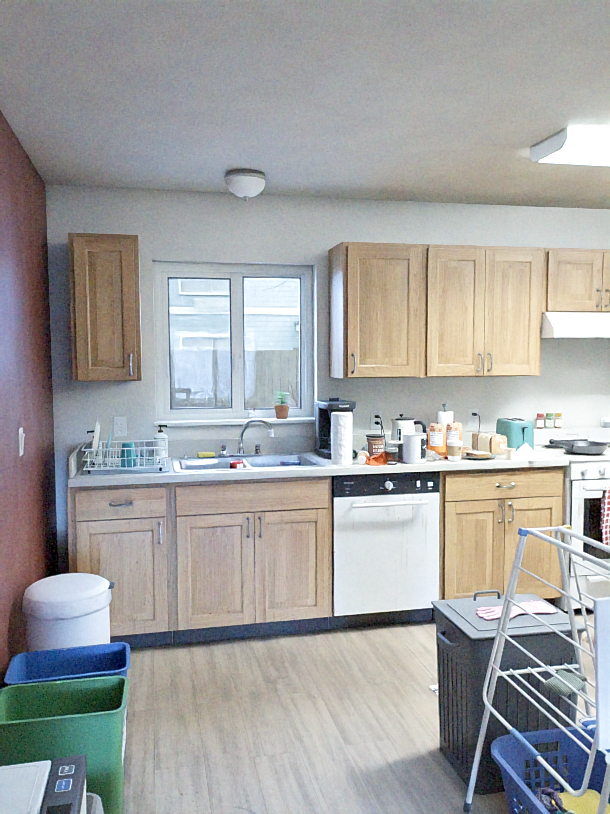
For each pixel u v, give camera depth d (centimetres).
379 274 394.7
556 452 421.6
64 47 215.3
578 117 281.0
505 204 441.4
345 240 423.2
